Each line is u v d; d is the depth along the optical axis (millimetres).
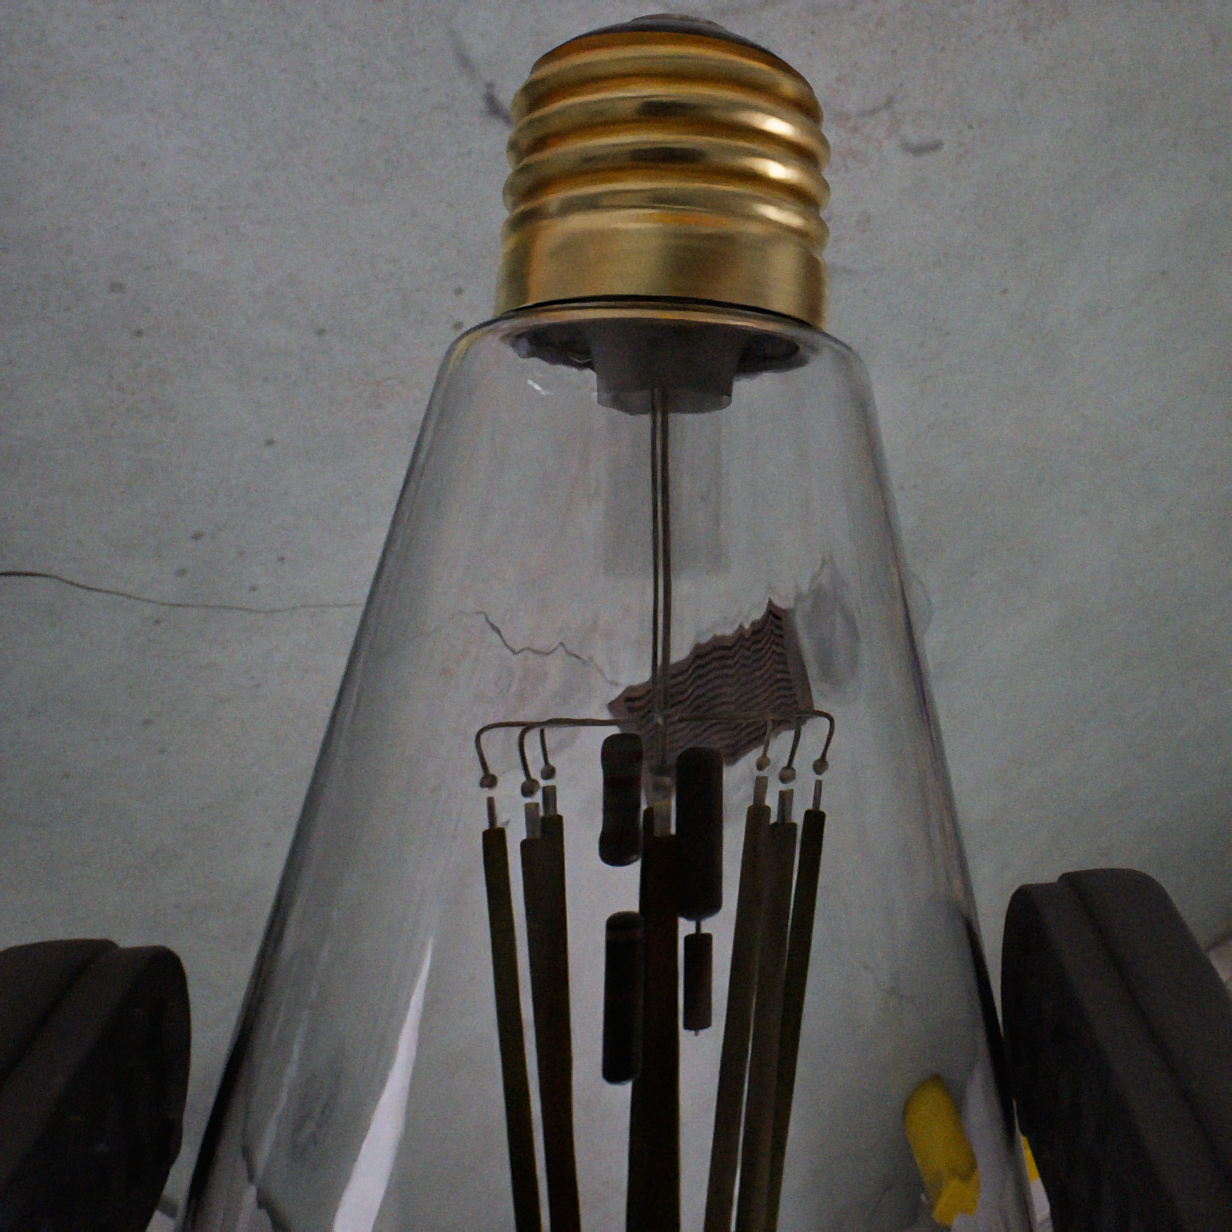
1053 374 1792
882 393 1640
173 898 1543
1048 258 1646
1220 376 2004
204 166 1064
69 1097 68
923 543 1875
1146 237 1718
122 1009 75
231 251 1117
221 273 1124
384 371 1262
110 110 1004
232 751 1453
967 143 1463
